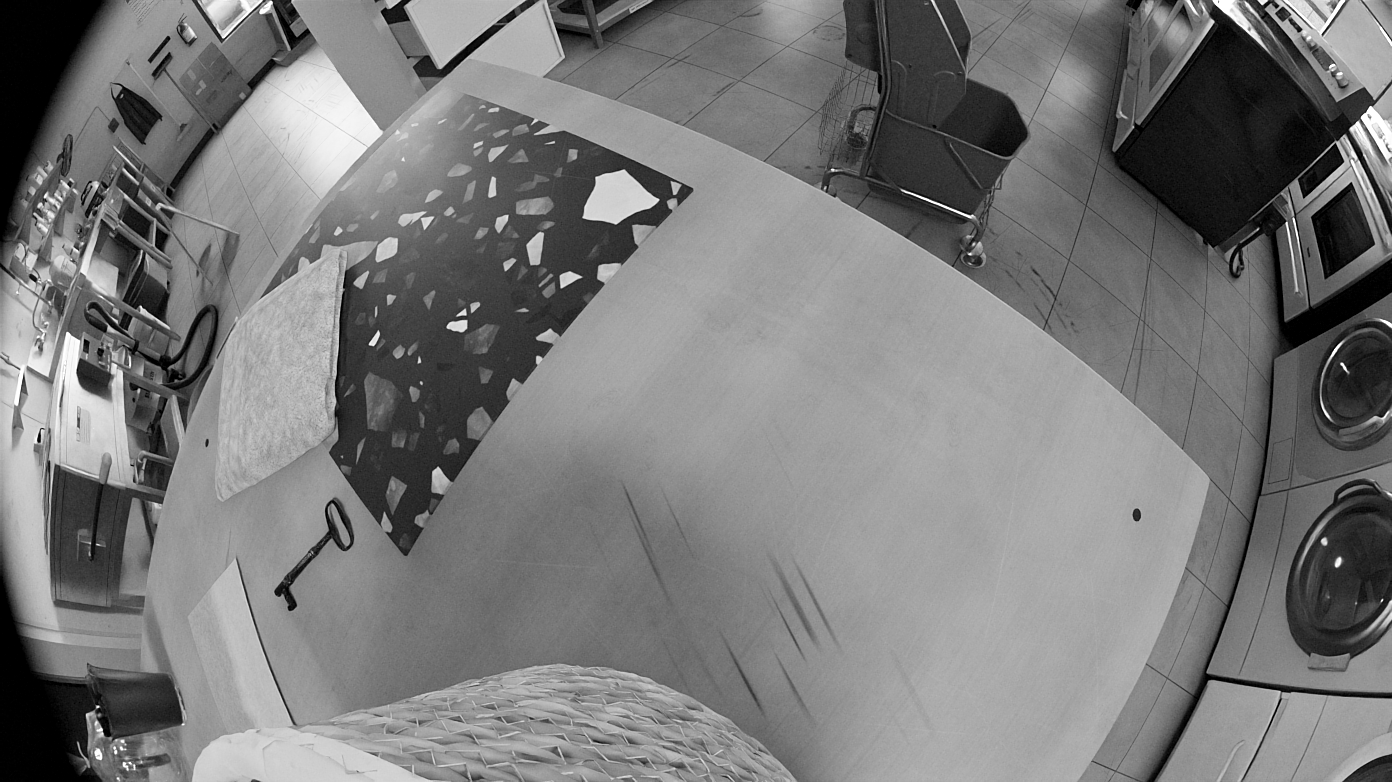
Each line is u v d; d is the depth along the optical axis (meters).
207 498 0.228
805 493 0.242
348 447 0.241
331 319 0.256
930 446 0.249
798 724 0.209
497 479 0.242
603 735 0.119
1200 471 0.243
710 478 0.244
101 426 0.431
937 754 0.202
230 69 1.582
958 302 0.273
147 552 0.738
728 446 0.249
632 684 0.183
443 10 0.875
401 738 0.073
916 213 1.314
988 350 0.265
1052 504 0.240
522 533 0.235
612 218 0.284
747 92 1.462
